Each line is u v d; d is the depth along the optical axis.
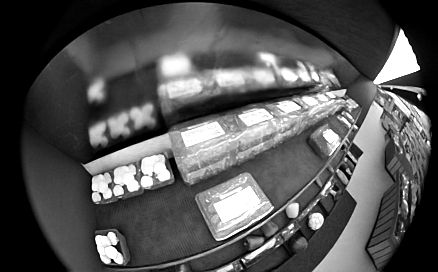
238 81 0.371
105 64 0.137
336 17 0.088
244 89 0.421
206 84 0.327
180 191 0.396
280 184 0.431
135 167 0.399
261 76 0.392
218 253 0.468
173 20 0.144
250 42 0.252
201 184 0.421
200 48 0.222
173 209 0.350
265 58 0.320
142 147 0.426
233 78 0.350
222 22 0.183
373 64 0.201
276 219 0.599
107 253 0.132
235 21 0.189
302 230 0.816
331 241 0.971
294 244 0.670
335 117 0.811
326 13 0.096
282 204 0.377
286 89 0.551
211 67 0.282
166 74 0.240
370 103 1.015
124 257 0.163
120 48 0.134
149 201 0.354
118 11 0.083
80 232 0.124
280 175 0.458
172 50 0.198
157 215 0.327
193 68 0.261
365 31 0.060
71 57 0.068
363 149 2.314
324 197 0.930
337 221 1.183
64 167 0.174
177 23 0.152
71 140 0.184
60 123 0.124
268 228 0.511
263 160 0.504
